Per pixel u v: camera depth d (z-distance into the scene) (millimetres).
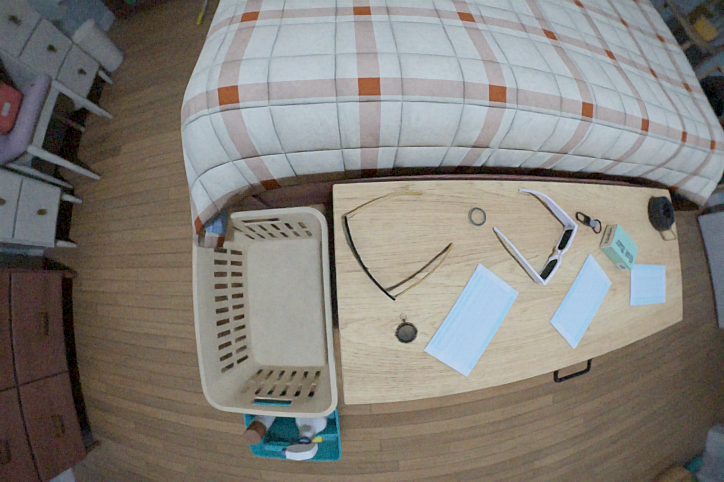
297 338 827
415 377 385
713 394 747
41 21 455
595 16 368
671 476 631
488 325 395
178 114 948
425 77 301
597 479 719
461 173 535
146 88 975
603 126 323
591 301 397
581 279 405
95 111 909
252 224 676
